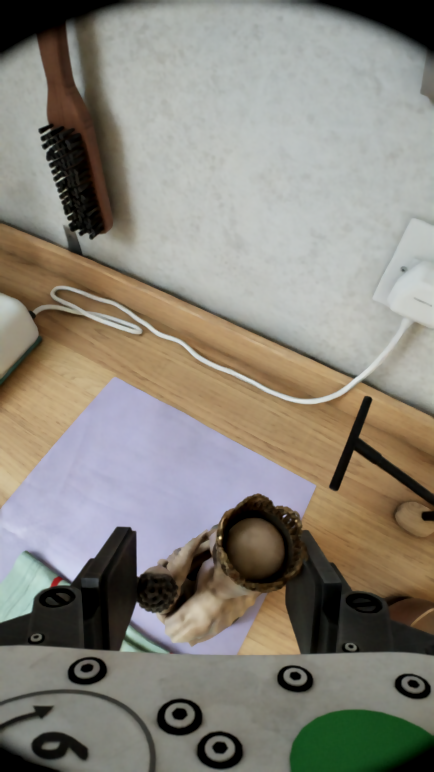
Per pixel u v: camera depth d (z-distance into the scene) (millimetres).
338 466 278
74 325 485
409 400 401
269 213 316
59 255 490
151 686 51
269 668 56
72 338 474
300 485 383
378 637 73
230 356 465
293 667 55
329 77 209
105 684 50
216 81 246
